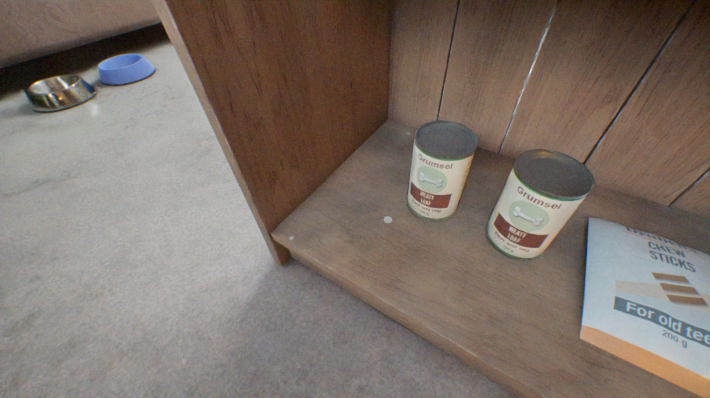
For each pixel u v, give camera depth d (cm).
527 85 48.0
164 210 62.9
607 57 40.4
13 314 47.5
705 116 38.7
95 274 52.3
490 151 58.9
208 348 43.2
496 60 48.3
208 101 29.1
